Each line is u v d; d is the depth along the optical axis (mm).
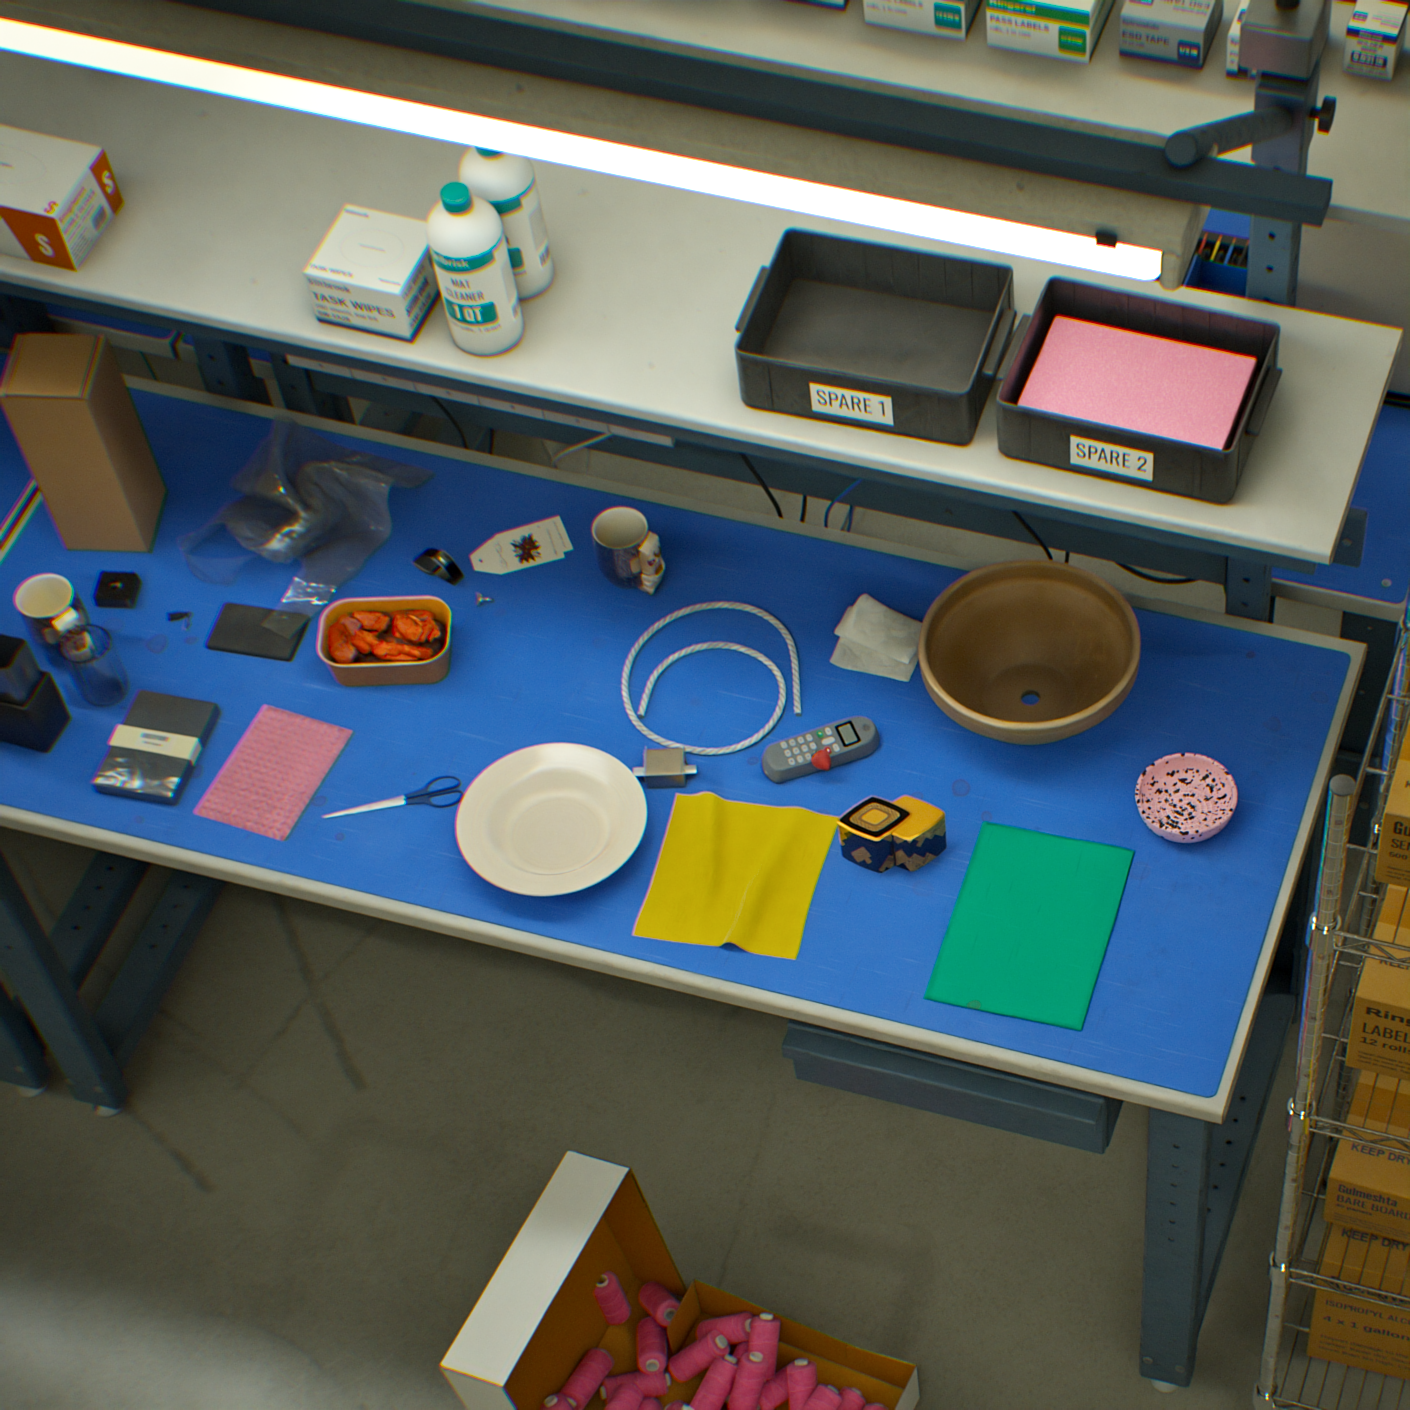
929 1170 4577
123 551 4087
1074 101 3611
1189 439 3321
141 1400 4384
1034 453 3349
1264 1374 4140
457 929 3746
